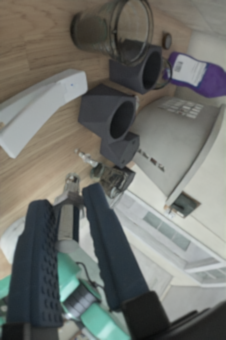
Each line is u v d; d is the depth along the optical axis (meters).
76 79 0.175
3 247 0.245
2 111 0.132
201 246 1.099
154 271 2.087
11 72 0.130
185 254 1.738
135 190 1.353
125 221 2.085
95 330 0.173
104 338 0.163
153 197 1.223
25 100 0.147
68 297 0.218
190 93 0.575
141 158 0.482
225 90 0.323
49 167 0.272
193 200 0.913
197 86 0.365
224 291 1.101
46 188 0.297
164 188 0.458
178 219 1.149
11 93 0.145
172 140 0.362
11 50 0.115
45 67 0.158
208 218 0.904
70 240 0.054
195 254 1.851
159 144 0.393
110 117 0.216
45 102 0.150
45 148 0.239
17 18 0.096
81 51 0.181
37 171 0.252
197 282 1.540
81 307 0.204
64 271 0.238
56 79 0.163
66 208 0.070
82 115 0.247
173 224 1.207
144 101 0.430
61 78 0.163
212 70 0.320
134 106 0.254
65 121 0.241
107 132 0.234
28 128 0.138
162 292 1.854
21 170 0.221
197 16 0.199
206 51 0.420
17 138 0.127
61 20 0.130
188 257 1.708
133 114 0.271
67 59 0.174
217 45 0.378
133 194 1.397
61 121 0.234
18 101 0.141
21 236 0.052
